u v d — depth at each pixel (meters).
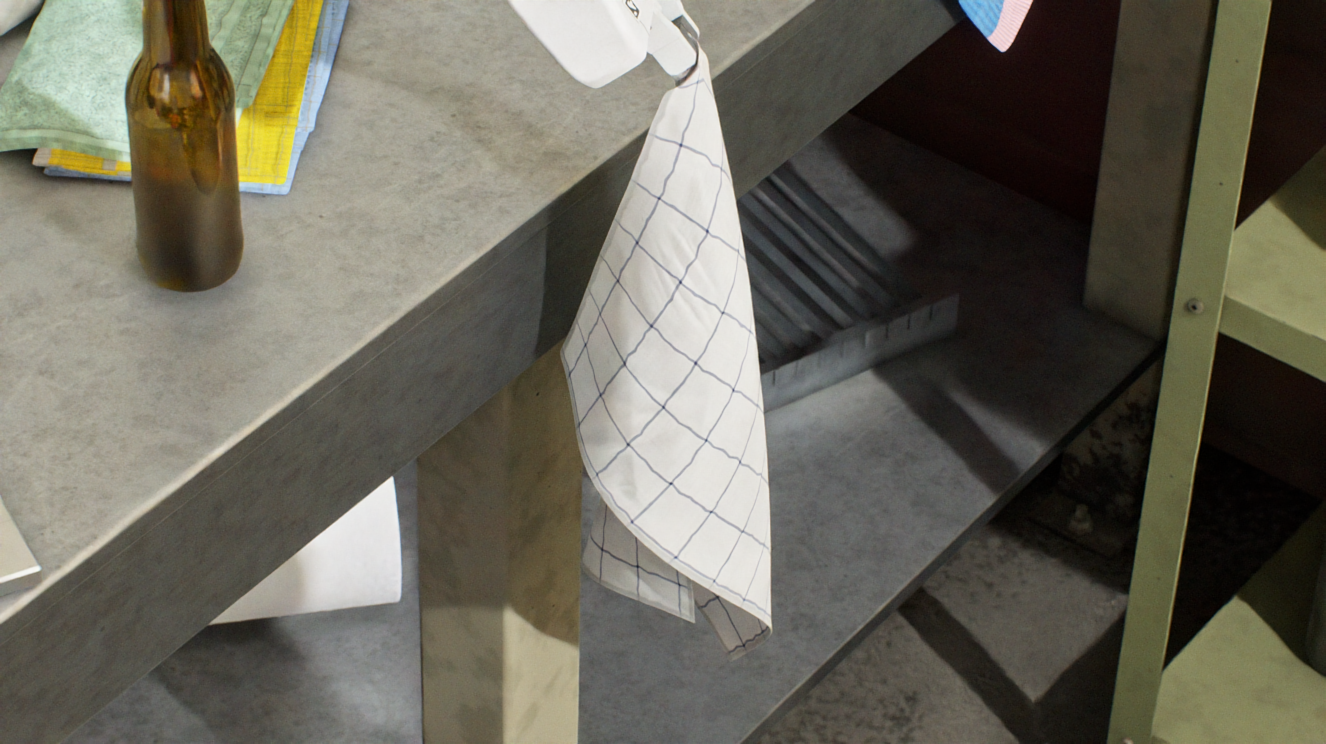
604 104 2.168
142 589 1.933
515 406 2.241
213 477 1.941
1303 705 2.909
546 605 2.386
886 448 2.969
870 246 3.088
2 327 2.004
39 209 2.080
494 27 2.221
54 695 1.908
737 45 2.215
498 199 2.099
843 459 2.958
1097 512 3.230
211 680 2.756
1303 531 3.057
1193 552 3.209
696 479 2.119
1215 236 2.562
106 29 2.157
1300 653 2.952
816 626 2.817
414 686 2.758
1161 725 2.889
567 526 2.363
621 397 2.105
